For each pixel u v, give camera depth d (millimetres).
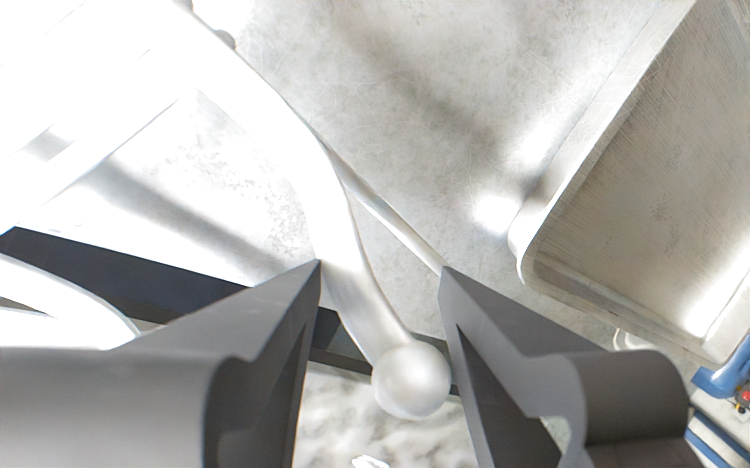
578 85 250
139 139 142
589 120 253
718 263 453
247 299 73
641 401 70
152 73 136
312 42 158
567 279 316
